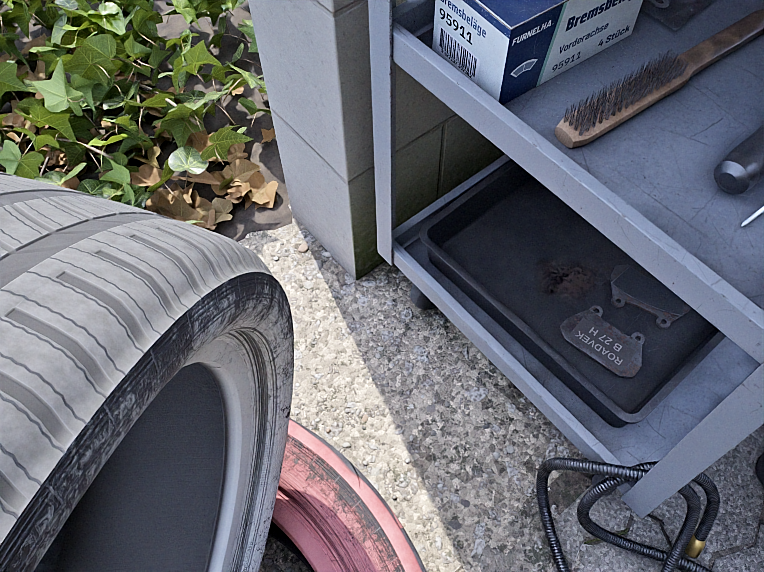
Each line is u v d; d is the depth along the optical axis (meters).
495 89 0.603
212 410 0.649
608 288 0.914
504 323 0.868
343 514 0.668
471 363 1.014
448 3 0.597
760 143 0.548
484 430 0.959
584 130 0.575
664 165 0.580
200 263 0.311
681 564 0.854
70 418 0.211
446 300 0.876
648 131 0.600
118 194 1.049
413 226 0.939
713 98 0.620
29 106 1.193
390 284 1.084
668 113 0.611
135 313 0.252
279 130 0.979
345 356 1.019
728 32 0.644
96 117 1.270
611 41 0.651
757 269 0.527
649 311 0.892
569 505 0.906
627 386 0.843
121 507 0.697
